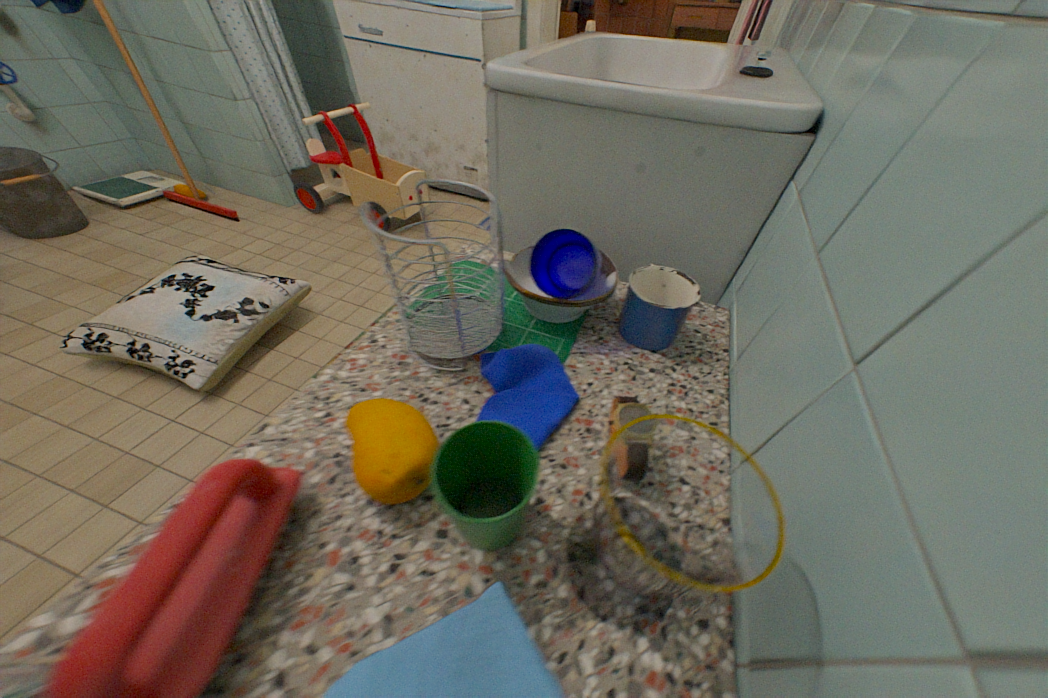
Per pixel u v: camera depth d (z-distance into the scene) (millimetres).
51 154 1774
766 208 506
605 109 495
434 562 286
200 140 1812
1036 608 123
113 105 1871
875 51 374
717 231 549
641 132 498
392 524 304
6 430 978
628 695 242
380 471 278
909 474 174
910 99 284
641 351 467
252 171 1826
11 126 1670
